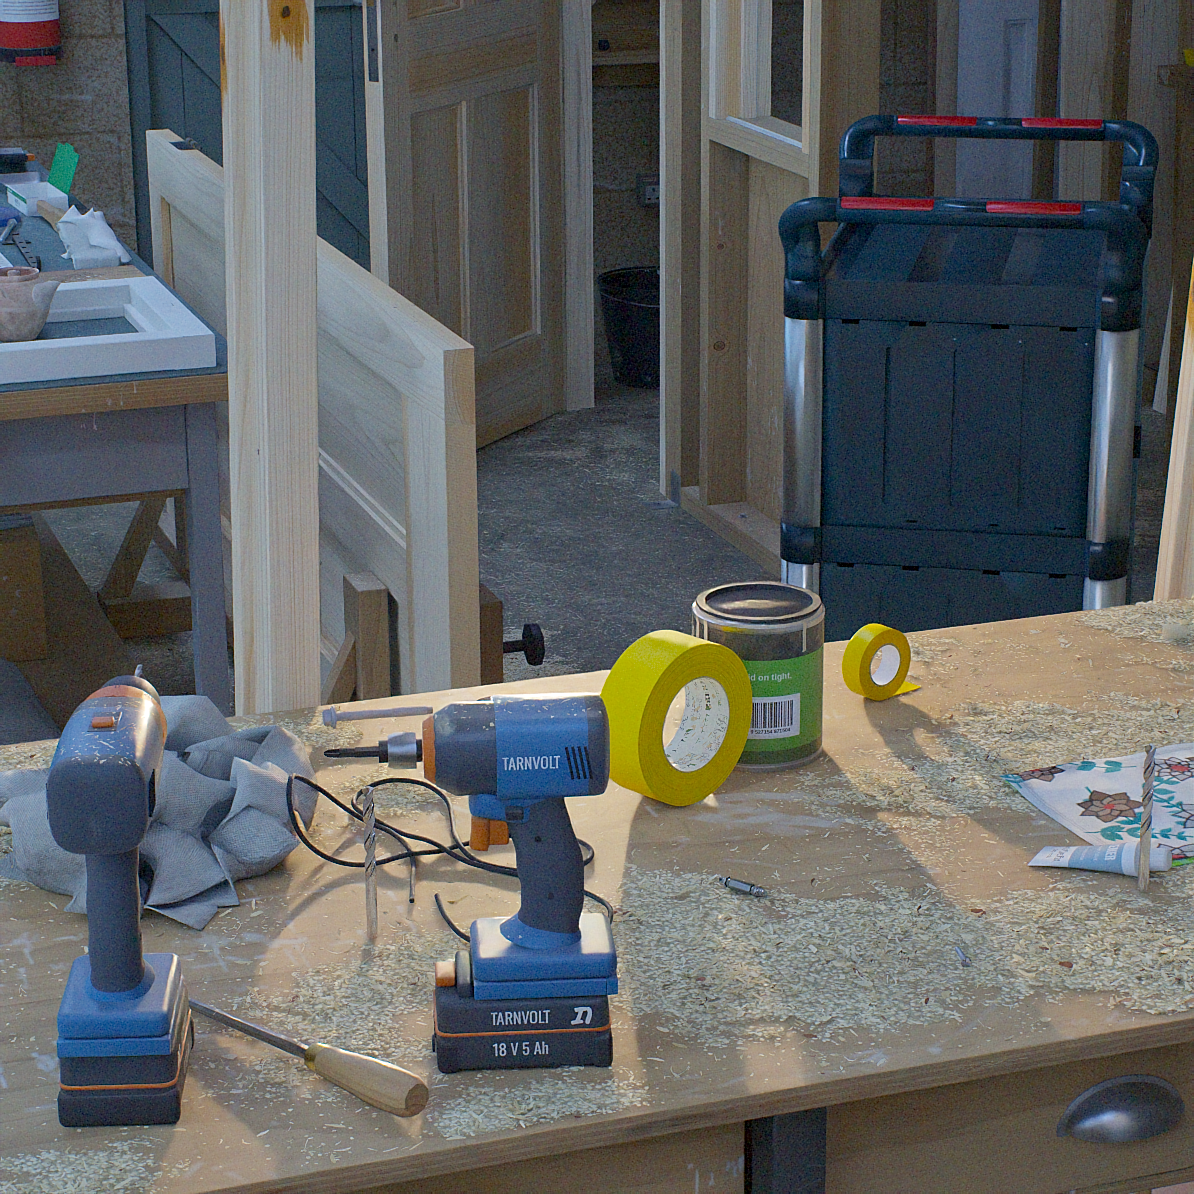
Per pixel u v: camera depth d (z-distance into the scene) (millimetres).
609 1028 1926
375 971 2066
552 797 1882
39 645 4722
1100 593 4127
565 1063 1923
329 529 4665
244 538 2564
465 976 1921
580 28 6874
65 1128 1854
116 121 6983
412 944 2108
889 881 2213
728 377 6103
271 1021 1993
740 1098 1888
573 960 1903
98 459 3906
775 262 5905
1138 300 4011
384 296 4206
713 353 6076
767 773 2426
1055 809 2339
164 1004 1840
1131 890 2194
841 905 2166
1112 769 2405
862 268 4301
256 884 2216
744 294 6061
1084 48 6934
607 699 2320
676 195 6142
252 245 2437
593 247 7481
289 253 2414
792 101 7549
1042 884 2206
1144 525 6163
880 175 7692
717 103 5883
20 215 4943
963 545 4163
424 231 6449
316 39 7201
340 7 7198
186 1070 1910
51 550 5302
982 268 4294
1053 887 2200
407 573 4180
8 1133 1849
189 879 2174
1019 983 2040
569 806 2360
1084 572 4129
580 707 1873
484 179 6614
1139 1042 1982
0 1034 1980
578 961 1903
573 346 7087
